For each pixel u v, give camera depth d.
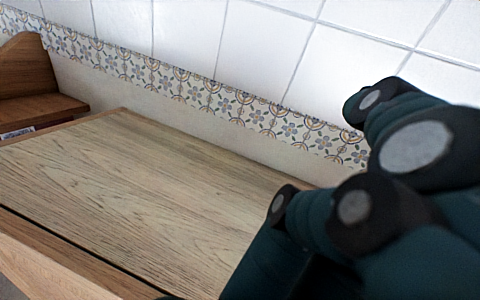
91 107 0.501
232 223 0.261
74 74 0.462
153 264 0.192
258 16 0.282
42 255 0.175
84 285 0.183
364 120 0.059
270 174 0.390
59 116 0.435
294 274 0.053
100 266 0.179
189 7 0.304
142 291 0.172
